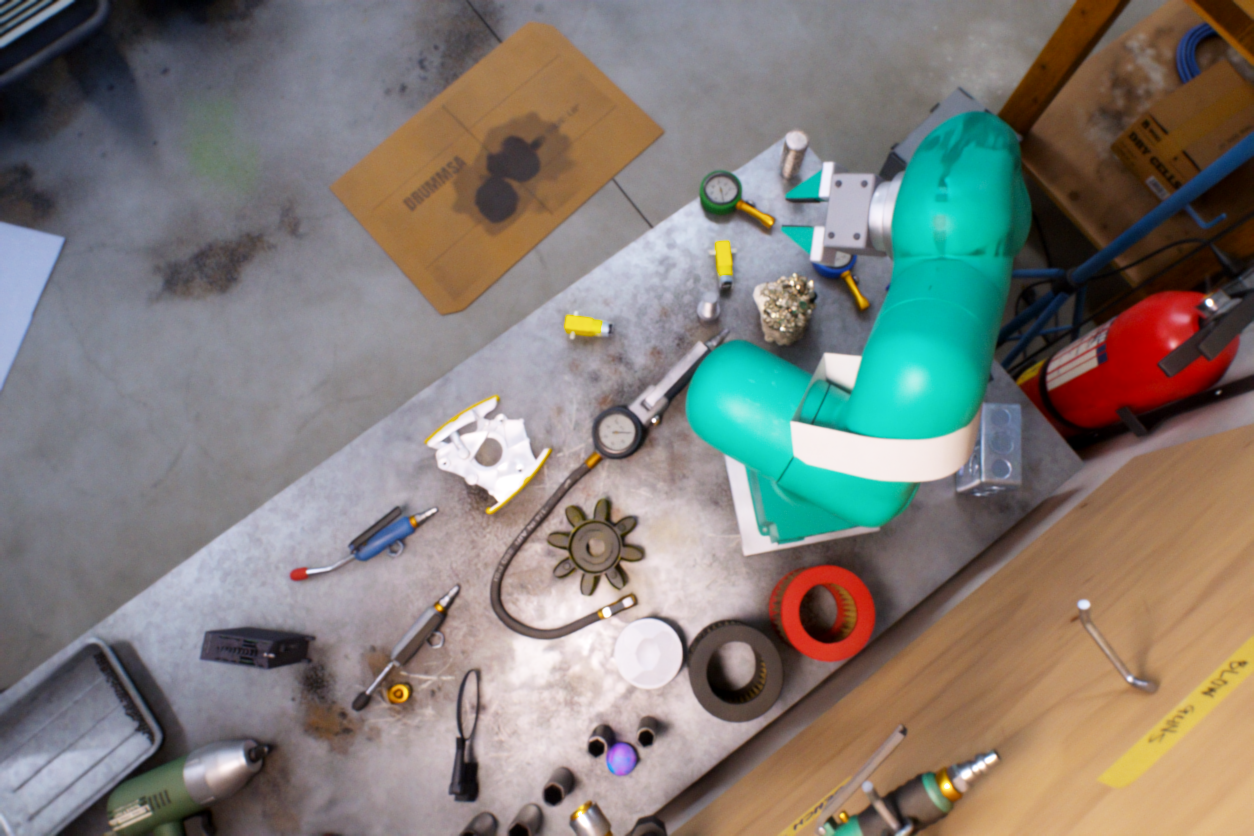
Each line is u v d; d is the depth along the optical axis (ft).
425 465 3.300
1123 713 1.372
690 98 6.992
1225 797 1.010
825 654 2.724
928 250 1.695
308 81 7.195
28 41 6.209
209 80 7.245
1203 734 1.160
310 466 6.342
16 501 6.366
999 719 1.704
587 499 3.242
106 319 6.717
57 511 6.333
